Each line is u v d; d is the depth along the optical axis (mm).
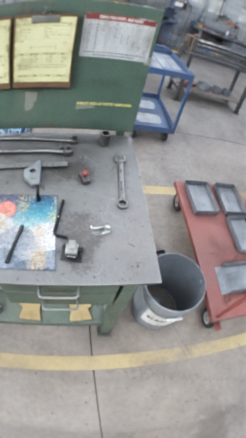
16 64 783
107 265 776
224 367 1452
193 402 1284
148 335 1532
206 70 4927
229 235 1844
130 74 922
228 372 1431
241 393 1335
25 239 772
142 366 1403
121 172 1008
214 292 1544
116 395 1266
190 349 1509
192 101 3594
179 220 2130
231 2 4466
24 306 1297
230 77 5082
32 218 821
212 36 5477
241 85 4900
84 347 1418
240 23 5016
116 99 1014
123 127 1137
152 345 1495
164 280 1670
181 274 1544
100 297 956
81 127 1109
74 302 979
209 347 1532
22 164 940
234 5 4536
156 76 3970
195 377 1394
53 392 1208
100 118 1083
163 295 1716
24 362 1280
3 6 580
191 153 2727
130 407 1228
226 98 3548
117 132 1170
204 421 1200
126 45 813
